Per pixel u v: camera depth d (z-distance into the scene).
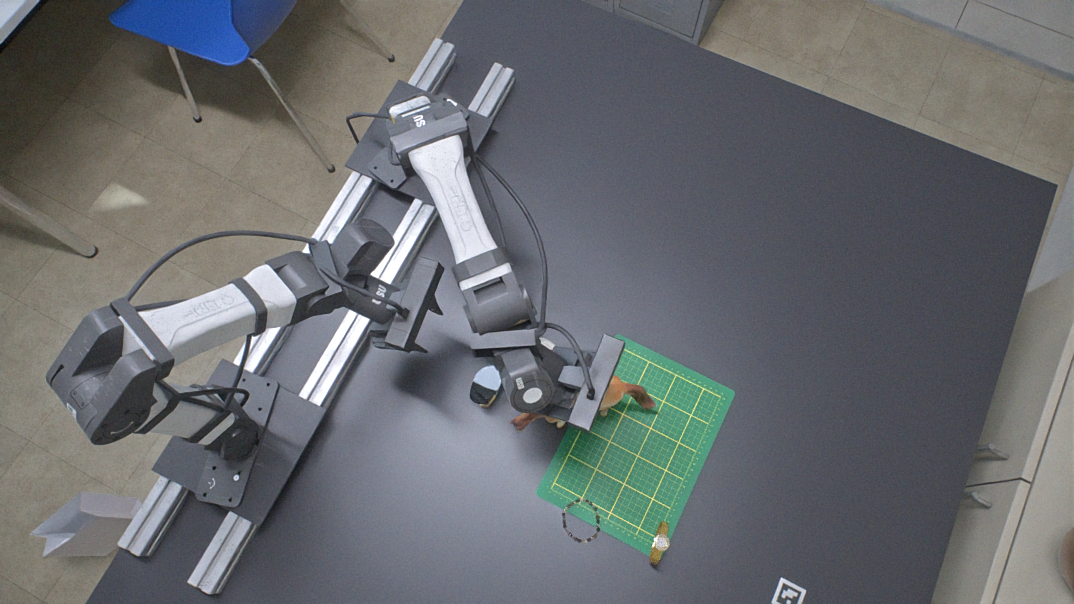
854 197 1.372
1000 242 1.344
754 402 1.256
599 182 1.382
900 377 1.269
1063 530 1.247
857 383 1.266
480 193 1.376
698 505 1.205
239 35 1.782
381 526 1.196
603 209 1.366
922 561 1.179
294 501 1.208
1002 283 1.320
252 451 1.171
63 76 2.451
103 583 1.172
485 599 1.162
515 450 1.232
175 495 1.173
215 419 1.008
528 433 1.241
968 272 1.327
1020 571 1.227
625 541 1.186
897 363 1.276
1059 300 1.445
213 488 1.160
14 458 2.077
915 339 1.289
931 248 1.341
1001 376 1.520
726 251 1.340
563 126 1.419
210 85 2.441
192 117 2.405
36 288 2.228
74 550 1.843
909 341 1.288
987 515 1.318
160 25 1.951
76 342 0.797
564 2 1.505
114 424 0.811
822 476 1.219
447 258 1.337
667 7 2.342
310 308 0.945
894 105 2.414
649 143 1.407
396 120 0.980
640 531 1.190
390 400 1.258
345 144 2.375
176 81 2.446
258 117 2.405
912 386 1.264
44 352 2.168
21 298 2.218
